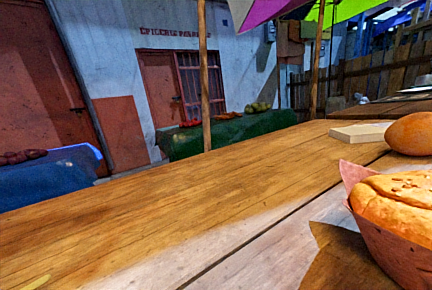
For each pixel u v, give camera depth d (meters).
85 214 0.253
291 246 0.151
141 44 2.478
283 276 0.128
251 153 0.410
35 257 0.188
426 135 0.255
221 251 0.156
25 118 2.077
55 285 0.153
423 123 0.258
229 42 3.179
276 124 2.119
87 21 2.165
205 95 0.943
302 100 4.040
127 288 0.138
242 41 3.316
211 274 0.137
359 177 0.156
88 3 2.148
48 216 0.265
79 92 2.256
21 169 0.975
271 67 3.805
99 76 2.299
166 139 1.639
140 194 0.288
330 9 3.176
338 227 0.164
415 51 2.513
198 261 0.150
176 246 0.170
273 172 0.295
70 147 1.502
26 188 0.973
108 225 0.218
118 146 2.537
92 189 0.338
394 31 5.177
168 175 0.351
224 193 0.252
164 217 0.217
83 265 0.167
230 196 0.242
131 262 0.160
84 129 2.353
